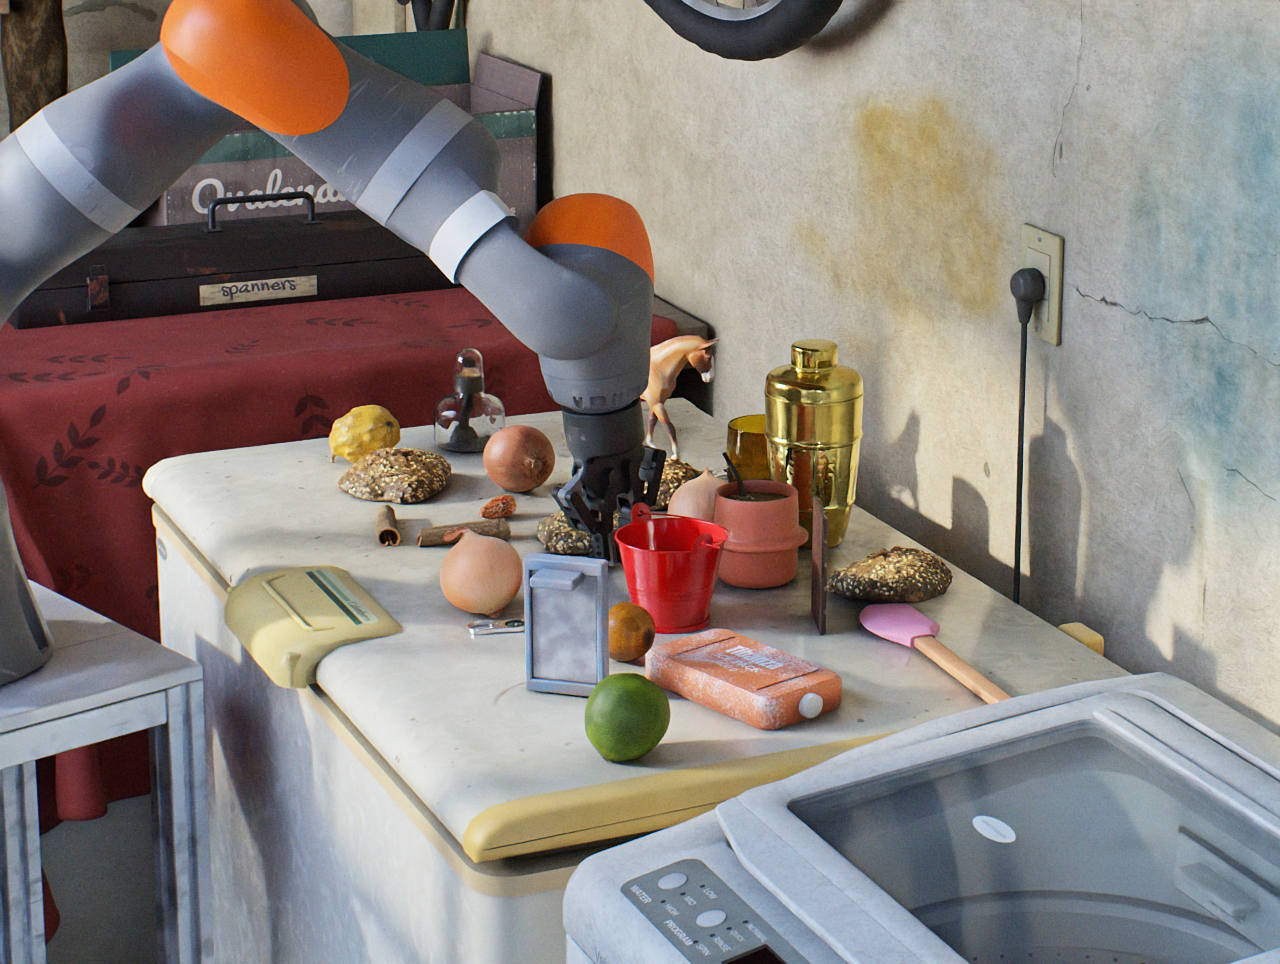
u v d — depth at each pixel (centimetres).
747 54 334.2
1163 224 278.1
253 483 319.3
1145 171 280.1
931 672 266.2
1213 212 270.3
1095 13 285.5
